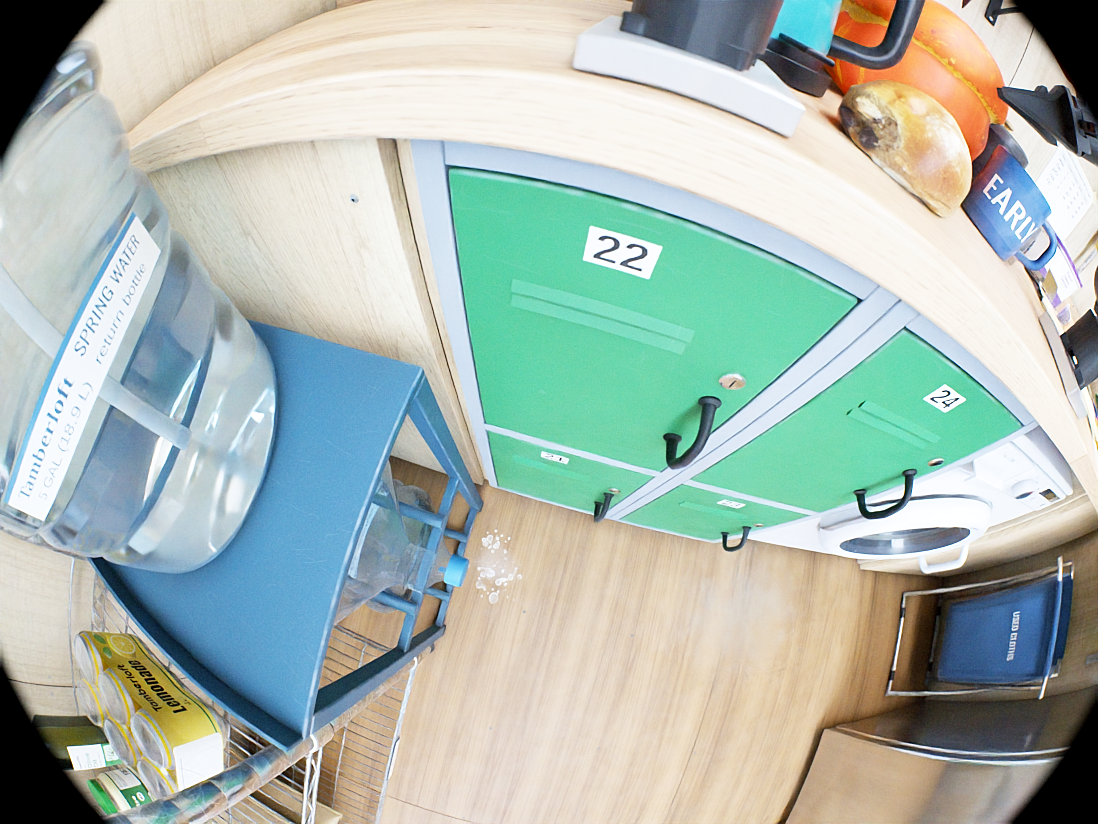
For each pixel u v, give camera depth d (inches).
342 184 7.69
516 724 27.64
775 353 9.32
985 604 20.24
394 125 5.02
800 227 5.00
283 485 10.25
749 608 34.00
